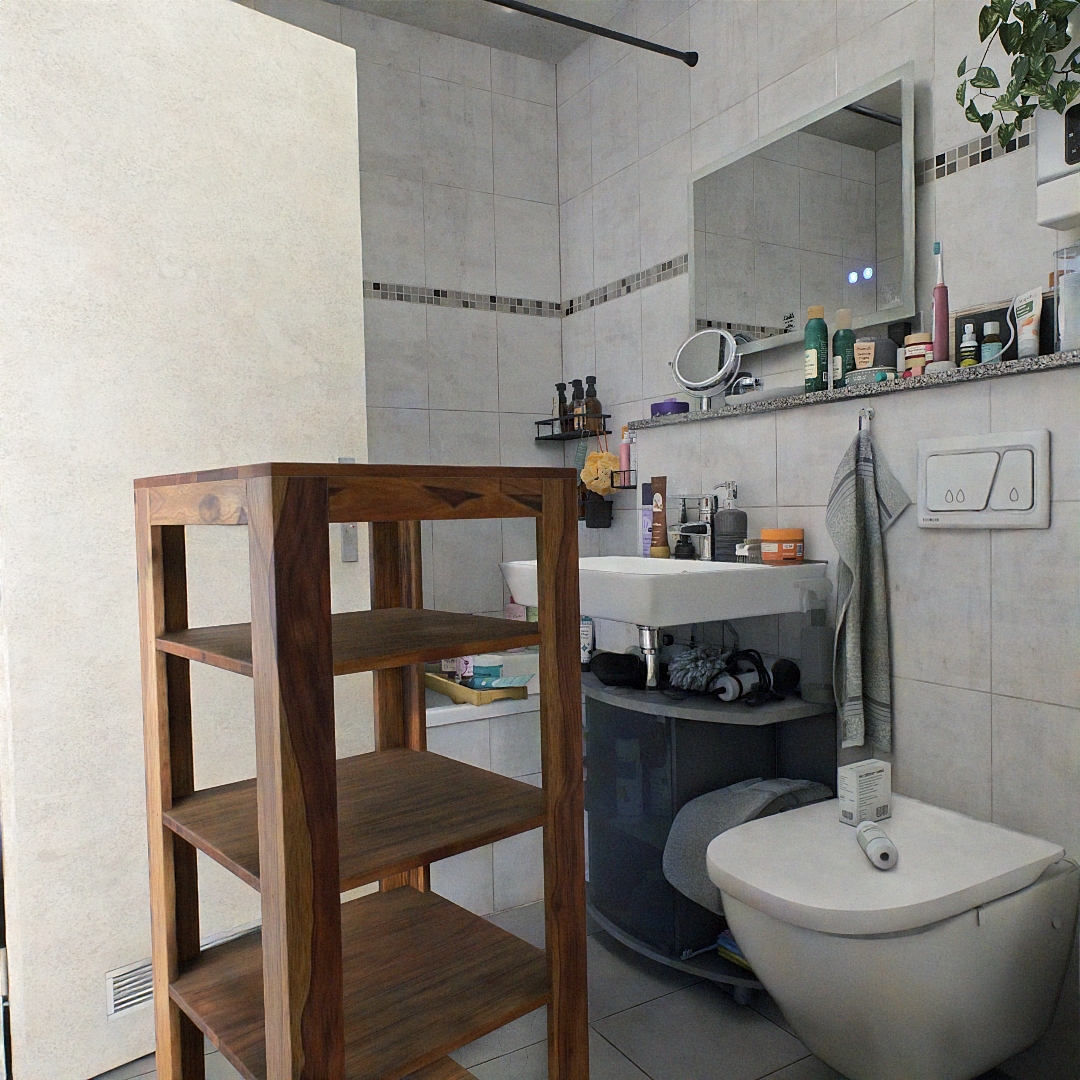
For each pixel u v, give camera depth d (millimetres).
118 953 1626
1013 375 1513
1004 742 1554
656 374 2684
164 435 1671
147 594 1247
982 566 1577
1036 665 1500
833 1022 1294
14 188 1496
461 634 1192
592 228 2944
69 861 1567
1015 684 1533
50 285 1535
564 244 3092
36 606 1527
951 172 1831
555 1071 1217
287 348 1839
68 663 1562
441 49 2877
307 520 965
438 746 2154
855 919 1212
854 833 1483
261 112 1794
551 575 1199
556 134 3101
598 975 1938
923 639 1685
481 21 2812
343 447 1932
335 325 1915
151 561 1231
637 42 2378
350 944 1354
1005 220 1737
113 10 1600
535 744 2291
